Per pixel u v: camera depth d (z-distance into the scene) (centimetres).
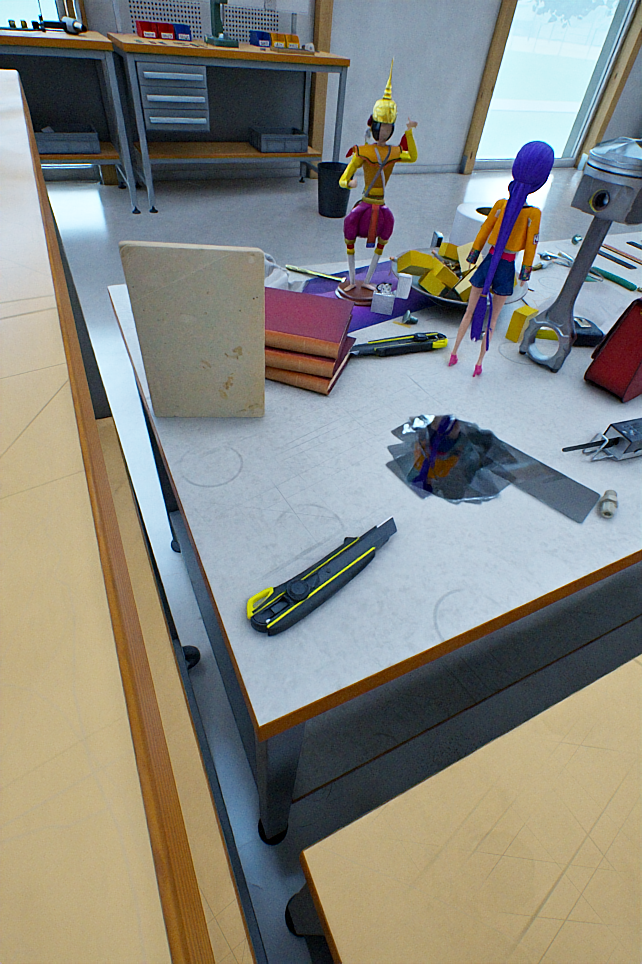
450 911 28.7
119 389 186.7
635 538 51.7
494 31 426.0
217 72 348.6
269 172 424.0
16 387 9.1
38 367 9.6
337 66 324.8
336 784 97.6
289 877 86.4
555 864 30.7
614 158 54.9
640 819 32.9
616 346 67.1
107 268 264.5
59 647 5.6
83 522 7.0
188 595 125.6
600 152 56.4
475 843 31.2
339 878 29.3
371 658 39.7
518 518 52.4
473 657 88.5
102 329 217.8
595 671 119.8
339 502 51.9
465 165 493.4
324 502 51.7
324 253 307.2
